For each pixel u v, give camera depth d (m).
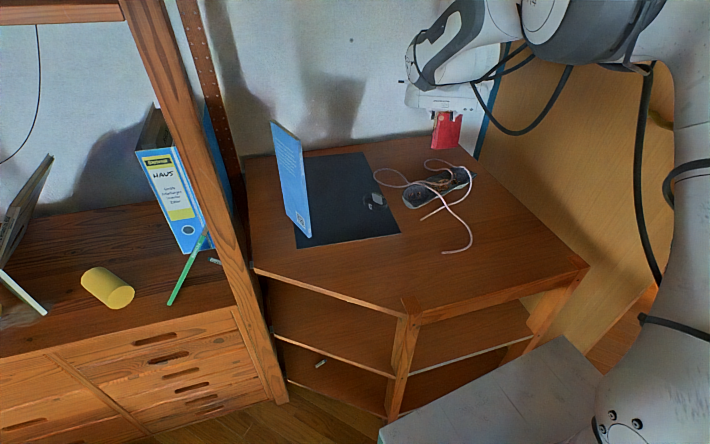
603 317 0.917
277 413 1.224
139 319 0.776
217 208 0.627
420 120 1.330
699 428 0.177
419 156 1.175
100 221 1.023
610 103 0.835
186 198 0.822
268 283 1.112
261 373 1.061
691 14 0.212
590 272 0.947
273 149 1.224
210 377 0.991
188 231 0.885
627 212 0.817
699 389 0.185
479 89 0.780
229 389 1.068
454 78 0.625
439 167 1.124
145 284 0.850
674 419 0.185
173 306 0.804
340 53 1.079
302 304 1.053
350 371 1.203
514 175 1.261
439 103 0.833
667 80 0.699
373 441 1.164
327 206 0.954
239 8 0.925
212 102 0.937
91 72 0.920
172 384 0.959
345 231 0.877
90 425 0.967
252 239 0.850
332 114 1.204
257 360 1.005
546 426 0.517
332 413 1.228
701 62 0.206
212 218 0.638
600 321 0.929
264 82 1.068
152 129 0.815
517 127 1.215
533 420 0.523
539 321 0.960
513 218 0.933
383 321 1.014
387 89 1.205
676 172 0.220
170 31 0.441
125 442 1.087
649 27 0.237
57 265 0.891
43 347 0.721
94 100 0.963
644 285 0.791
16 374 0.750
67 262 0.899
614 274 0.870
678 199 0.234
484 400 0.544
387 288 0.744
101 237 0.972
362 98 1.199
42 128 0.970
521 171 1.216
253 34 0.975
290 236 0.861
